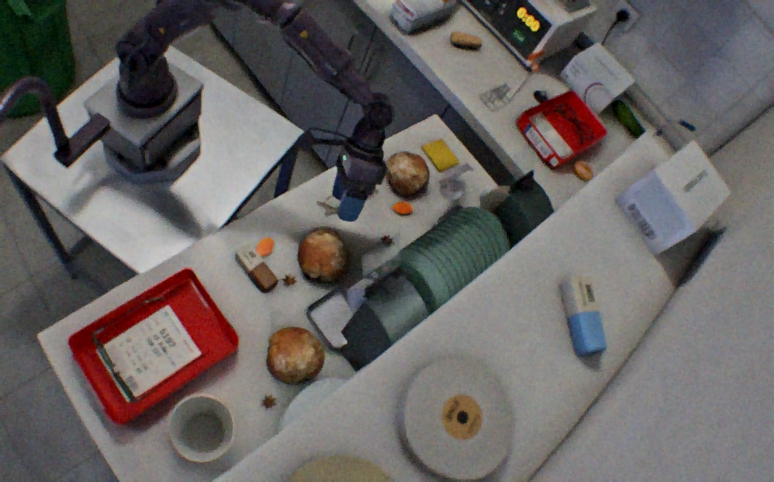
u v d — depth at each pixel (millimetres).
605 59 1446
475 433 464
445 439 455
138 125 976
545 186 1248
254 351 879
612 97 1375
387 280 718
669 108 1452
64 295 1643
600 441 443
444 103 1374
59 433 1447
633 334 599
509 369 531
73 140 922
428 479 457
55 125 817
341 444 451
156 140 1016
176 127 1065
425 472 458
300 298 946
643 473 336
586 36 1555
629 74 1454
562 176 1282
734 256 567
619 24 1438
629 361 569
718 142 1366
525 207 871
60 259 1535
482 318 549
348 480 416
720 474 259
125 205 1078
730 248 604
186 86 1048
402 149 1168
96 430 745
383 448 459
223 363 855
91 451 1456
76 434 1464
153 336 832
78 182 1067
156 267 893
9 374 1470
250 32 2010
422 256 799
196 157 1168
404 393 479
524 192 886
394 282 714
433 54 1347
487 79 1365
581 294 567
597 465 405
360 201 863
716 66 1260
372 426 466
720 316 462
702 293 560
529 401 520
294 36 727
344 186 840
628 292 626
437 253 804
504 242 861
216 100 1265
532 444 500
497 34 1447
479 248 831
